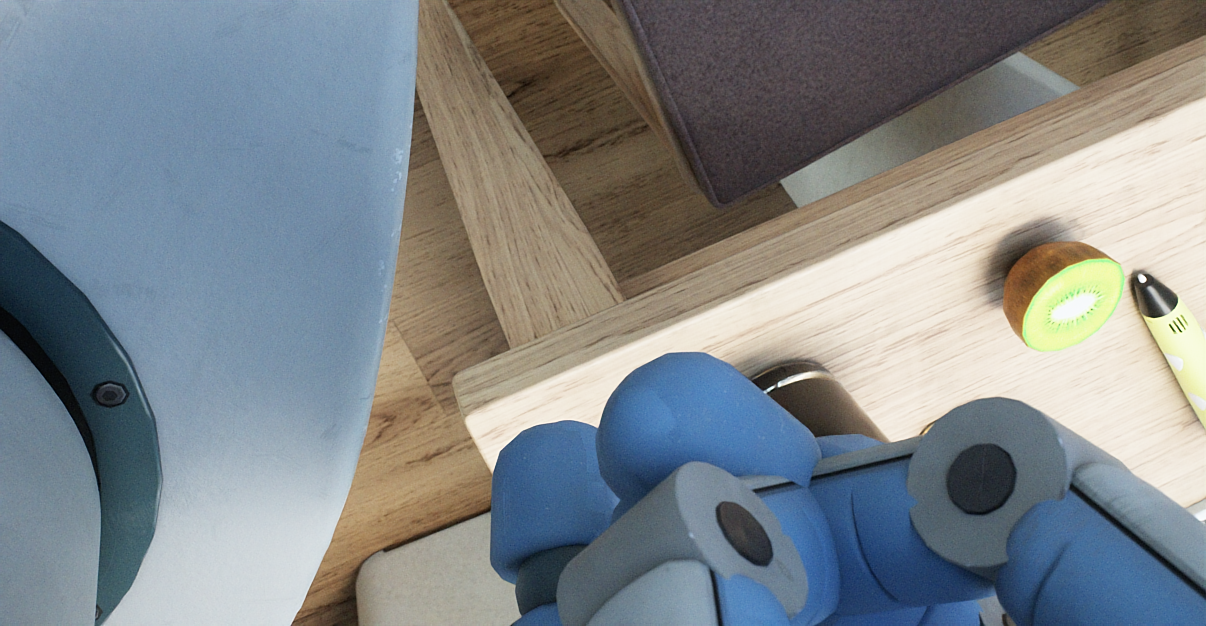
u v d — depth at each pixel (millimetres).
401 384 1440
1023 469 125
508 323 575
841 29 787
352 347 200
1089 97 621
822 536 139
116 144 164
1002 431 128
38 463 161
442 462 1545
